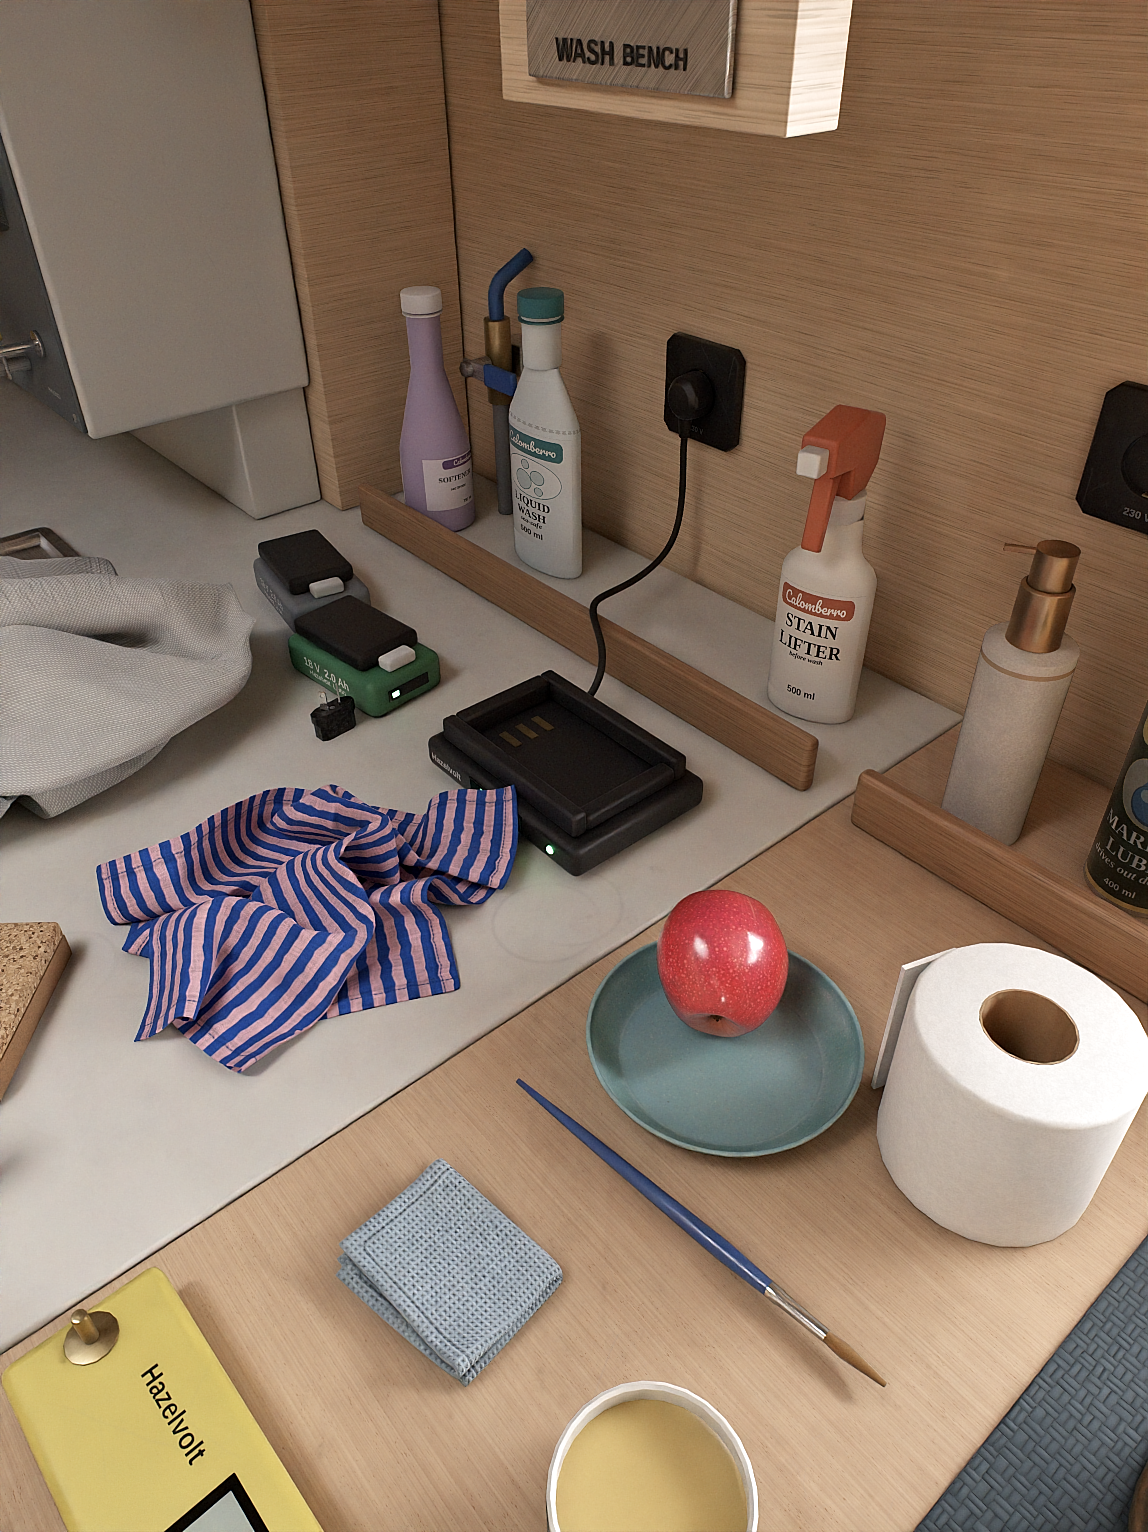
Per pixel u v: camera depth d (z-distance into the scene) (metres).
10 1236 0.513
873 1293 0.486
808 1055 0.585
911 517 0.812
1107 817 0.665
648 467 1.016
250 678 0.899
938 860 0.691
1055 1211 0.484
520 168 0.985
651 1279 0.492
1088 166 0.622
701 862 0.714
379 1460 0.435
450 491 1.084
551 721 0.796
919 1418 0.445
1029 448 0.718
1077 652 0.644
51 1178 0.536
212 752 0.817
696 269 0.875
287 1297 0.488
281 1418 0.448
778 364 0.850
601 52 0.356
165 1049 0.598
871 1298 0.484
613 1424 0.413
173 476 1.241
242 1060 0.579
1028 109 0.634
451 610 0.986
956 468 0.766
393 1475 0.431
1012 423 0.720
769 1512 0.419
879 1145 0.541
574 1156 0.543
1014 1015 0.509
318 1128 0.557
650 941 0.658
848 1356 0.456
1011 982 0.503
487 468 1.225
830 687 0.813
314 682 0.893
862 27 0.690
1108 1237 0.506
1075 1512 0.415
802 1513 0.419
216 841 0.698
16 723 0.749
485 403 1.177
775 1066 0.579
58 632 0.795
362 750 0.817
